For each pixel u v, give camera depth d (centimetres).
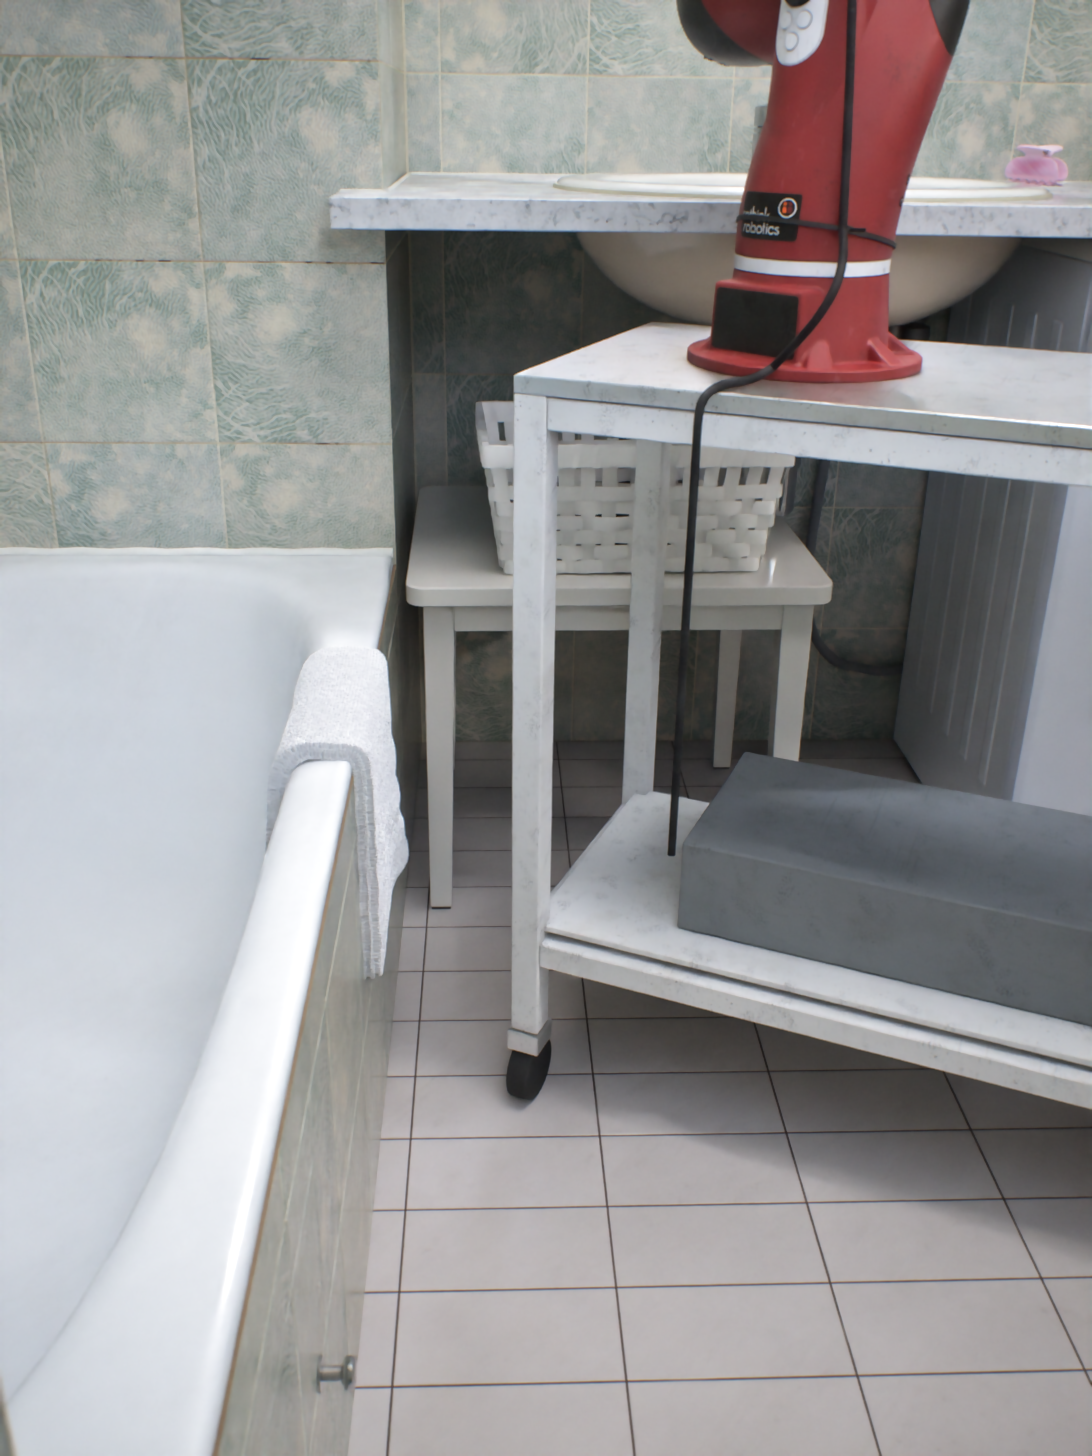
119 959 151.3
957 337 195.9
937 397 107.1
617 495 158.5
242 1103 73.4
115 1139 128.1
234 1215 66.0
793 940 131.9
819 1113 144.2
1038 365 121.8
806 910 130.1
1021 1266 125.3
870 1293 122.2
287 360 155.0
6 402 155.8
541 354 201.8
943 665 202.6
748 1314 119.9
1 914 153.1
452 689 166.6
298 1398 79.7
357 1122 115.5
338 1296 100.6
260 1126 71.8
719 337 118.4
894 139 108.7
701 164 191.5
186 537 163.3
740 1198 132.7
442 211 139.6
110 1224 118.4
